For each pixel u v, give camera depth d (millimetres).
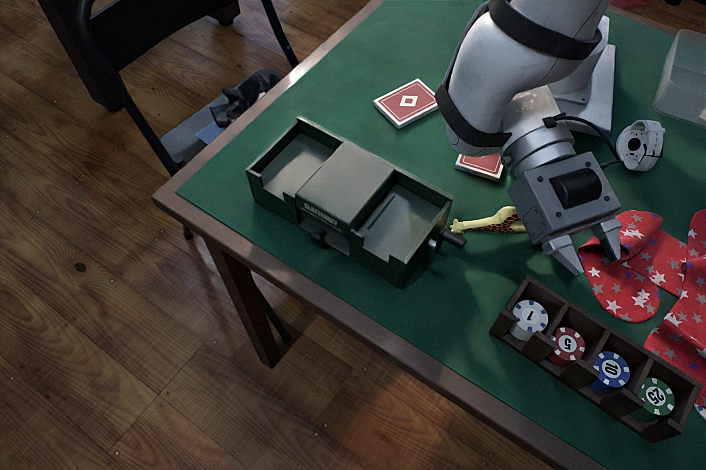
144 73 1889
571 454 516
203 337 1348
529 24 431
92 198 1583
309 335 1355
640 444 520
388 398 1270
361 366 1312
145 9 964
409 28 875
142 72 1892
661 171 713
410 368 564
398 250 586
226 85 1859
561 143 530
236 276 867
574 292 611
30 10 2089
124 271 1449
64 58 1930
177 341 1341
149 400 1259
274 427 1230
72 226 1528
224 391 1274
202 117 1148
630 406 497
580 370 511
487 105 490
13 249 1483
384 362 1318
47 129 1735
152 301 1401
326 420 1240
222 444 1207
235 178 697
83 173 1635
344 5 2123
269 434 1221
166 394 1268
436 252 596
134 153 1682
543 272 625
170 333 1353
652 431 502
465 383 554
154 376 1291
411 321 589
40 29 2023
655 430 497
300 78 804
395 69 818
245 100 1159
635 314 594
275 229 654
